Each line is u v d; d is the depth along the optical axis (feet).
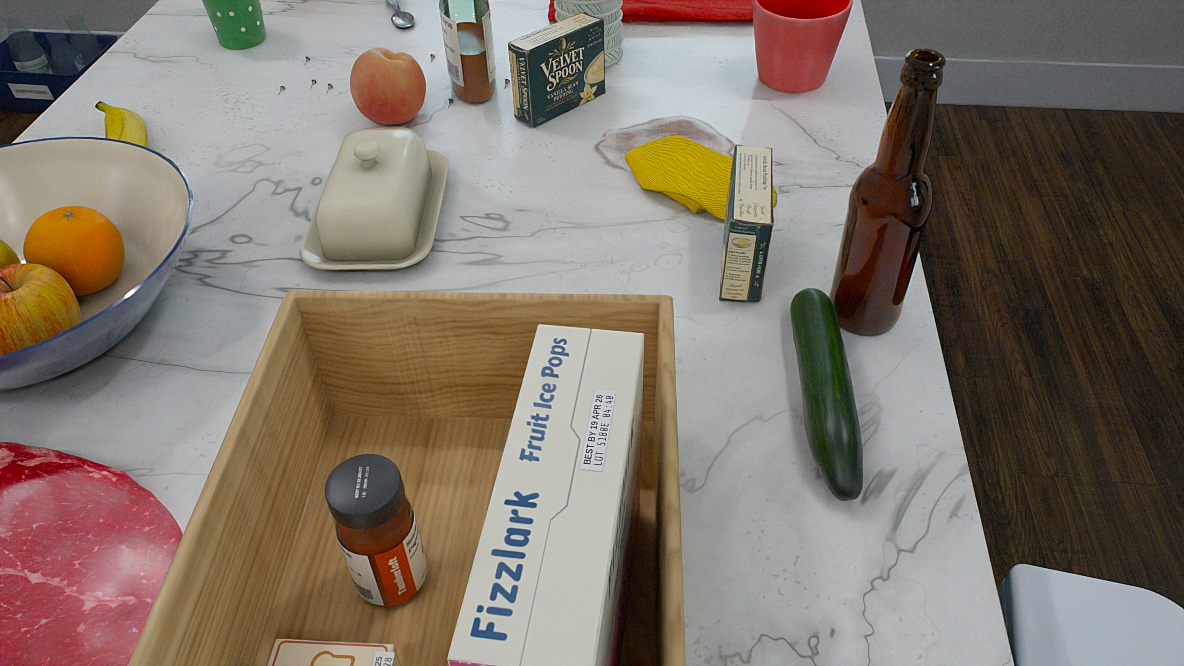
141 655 1.411
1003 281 7.116
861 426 2.252
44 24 9.656
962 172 8.184
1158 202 7.796
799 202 2.922
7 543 2.002
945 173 8.179
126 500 2.081
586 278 2.680
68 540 1.999
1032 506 5.616
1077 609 2.233
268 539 1.879
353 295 2.008
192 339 2.534
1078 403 6.203
